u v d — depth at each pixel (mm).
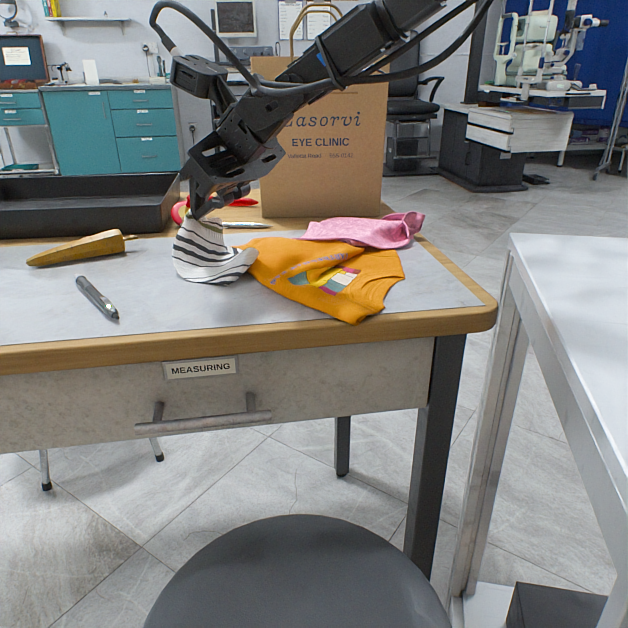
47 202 919
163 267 635
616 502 279
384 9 410
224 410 558
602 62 4272
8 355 456
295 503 1257
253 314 516
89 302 546
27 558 1126
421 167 4935
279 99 476
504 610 855
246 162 540
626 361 361
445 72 4997
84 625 991
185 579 569
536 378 1733
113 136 4276
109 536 1175
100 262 653
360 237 675
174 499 1272
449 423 617
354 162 791
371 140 776
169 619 525
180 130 4713
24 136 4665
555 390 401
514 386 679
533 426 1509
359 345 547
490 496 773
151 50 4479
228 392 548
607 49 4218
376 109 755
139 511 1239
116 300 550
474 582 865
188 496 1280
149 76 4592
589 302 448
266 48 4269
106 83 4435
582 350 375
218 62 4238
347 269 615
